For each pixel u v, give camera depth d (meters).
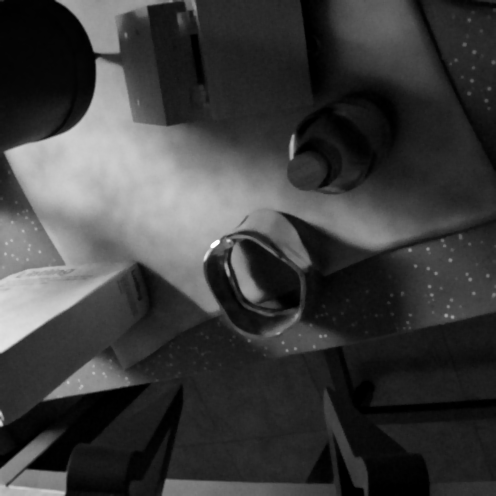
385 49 0.331
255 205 0.396
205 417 1.734
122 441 0.220
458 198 0.344
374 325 0.393
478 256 0.352
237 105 0.341
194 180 0.407
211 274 0.386
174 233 0.428
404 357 1.427
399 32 0.325
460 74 0.322
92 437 0.702
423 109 0.335
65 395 0.534
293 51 0.338
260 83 0.339
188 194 0.413
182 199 0.416
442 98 0.329
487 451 1.424
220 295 0.390
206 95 0.346
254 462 1.722
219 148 0.392
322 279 0.379
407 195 0.355
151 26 0.327
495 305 0.357
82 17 0.398
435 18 0.317
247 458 1.727
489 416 1.242
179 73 0.340
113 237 0.450
